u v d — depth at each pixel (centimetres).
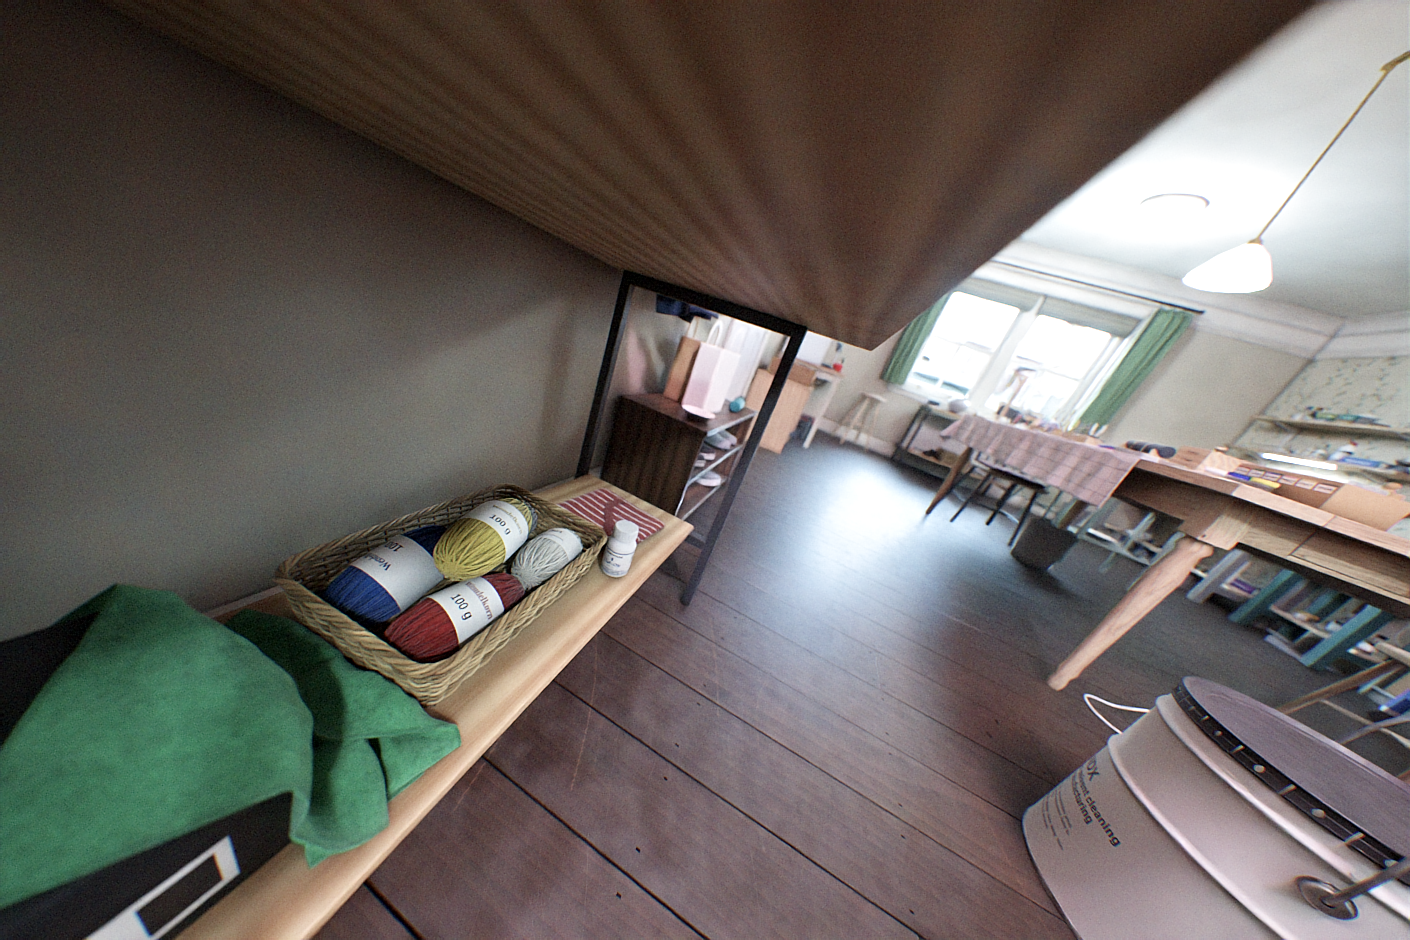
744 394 274.6
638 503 93.1
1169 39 6.6
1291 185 210.3
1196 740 50.8
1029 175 11.2
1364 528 76.7
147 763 20.4
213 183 31.7
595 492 88.2
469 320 58.5
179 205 30.7
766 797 59.7
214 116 30.4
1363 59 146.3
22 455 29.1
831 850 55.8
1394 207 200.7
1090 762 64.4
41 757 19.4
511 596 45.7
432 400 58.7
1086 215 298.3
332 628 36.3
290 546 49.4
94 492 33.1
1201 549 92.9
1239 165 209.9
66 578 33.6
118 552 35.9
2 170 24.0
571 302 76.9
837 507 211.2
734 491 82.8
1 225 24.7
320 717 32.6
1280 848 42.4
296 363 41.9
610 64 12.9
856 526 192.2
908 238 18.3
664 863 48.4
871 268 24.5
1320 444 295.8
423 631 37.2
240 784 20.8
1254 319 333.5
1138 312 359.1
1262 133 188.4
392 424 54.7
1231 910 44.5
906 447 413.0
